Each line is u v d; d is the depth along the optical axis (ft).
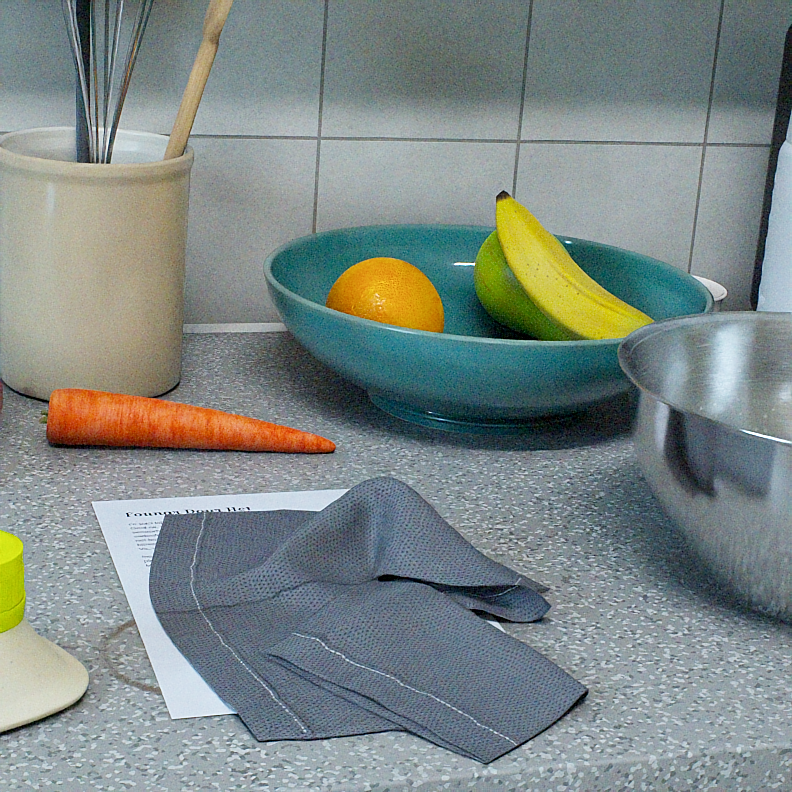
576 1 4.105
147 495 3.125
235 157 3.996
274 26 3.923
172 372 3.650
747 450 2.586
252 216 4.053
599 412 3.742
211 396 3.664
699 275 4.437
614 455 3.493
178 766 2.262
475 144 4.151
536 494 3.262
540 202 4.247
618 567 2.967
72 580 2.770
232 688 2.448
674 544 3.080
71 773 2.228
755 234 4.444
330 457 3.371
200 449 3.363
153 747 2.303
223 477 3.234
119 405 3.294
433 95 4.082
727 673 2.621
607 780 2.361
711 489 2.661
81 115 3.718
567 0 4.098
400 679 2.490
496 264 3.863
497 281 3.859
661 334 3.071
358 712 2.415
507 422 3.541
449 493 3.236
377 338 3.305
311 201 4.082
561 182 4.246
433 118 4.100
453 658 2.561
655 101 4.246
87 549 2.886
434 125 4.106
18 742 2.291
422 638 2.610
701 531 2.744
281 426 3.365
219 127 3.963
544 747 2.374
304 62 3.969
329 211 4.102
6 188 3.467
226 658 2.533
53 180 3.389
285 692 2.448
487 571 2.748
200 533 2.955
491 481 3.309
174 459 3.303
